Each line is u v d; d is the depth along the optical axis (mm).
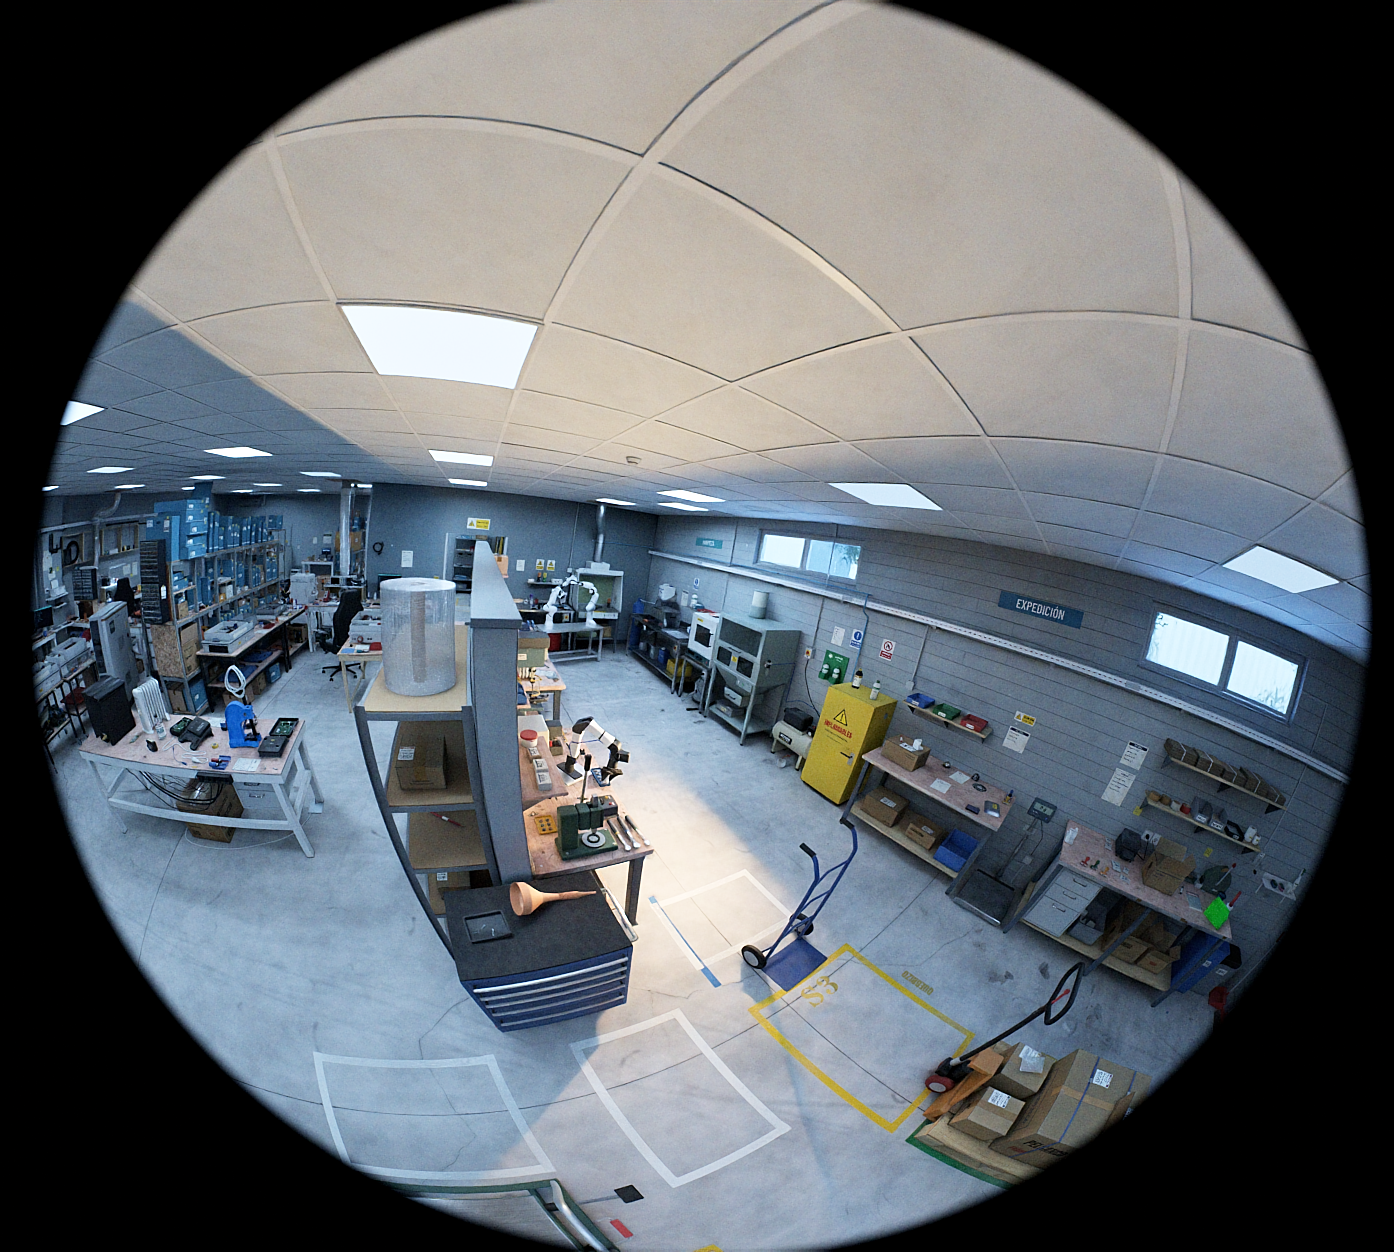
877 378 802
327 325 463
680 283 552
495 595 1365
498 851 1230
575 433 1879
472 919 956
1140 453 489
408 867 1050
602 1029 1073
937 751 3081
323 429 1415
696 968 1596
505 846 1244
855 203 262
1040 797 2145
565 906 1173
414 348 737
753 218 340
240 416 779
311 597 4238
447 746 1473
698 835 2902
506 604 1249
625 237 409
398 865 1711
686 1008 1296
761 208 317
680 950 1726
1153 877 824
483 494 5907
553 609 6016
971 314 417
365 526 8165
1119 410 413
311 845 1426
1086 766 1851
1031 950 1323
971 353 539
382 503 4897
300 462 2322
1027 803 2234
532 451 2429
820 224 327
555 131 146
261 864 976
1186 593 1211
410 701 1054
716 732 4905
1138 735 1500
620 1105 609
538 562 6826
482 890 1118
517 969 813
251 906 645
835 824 3204
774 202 298
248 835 1082
